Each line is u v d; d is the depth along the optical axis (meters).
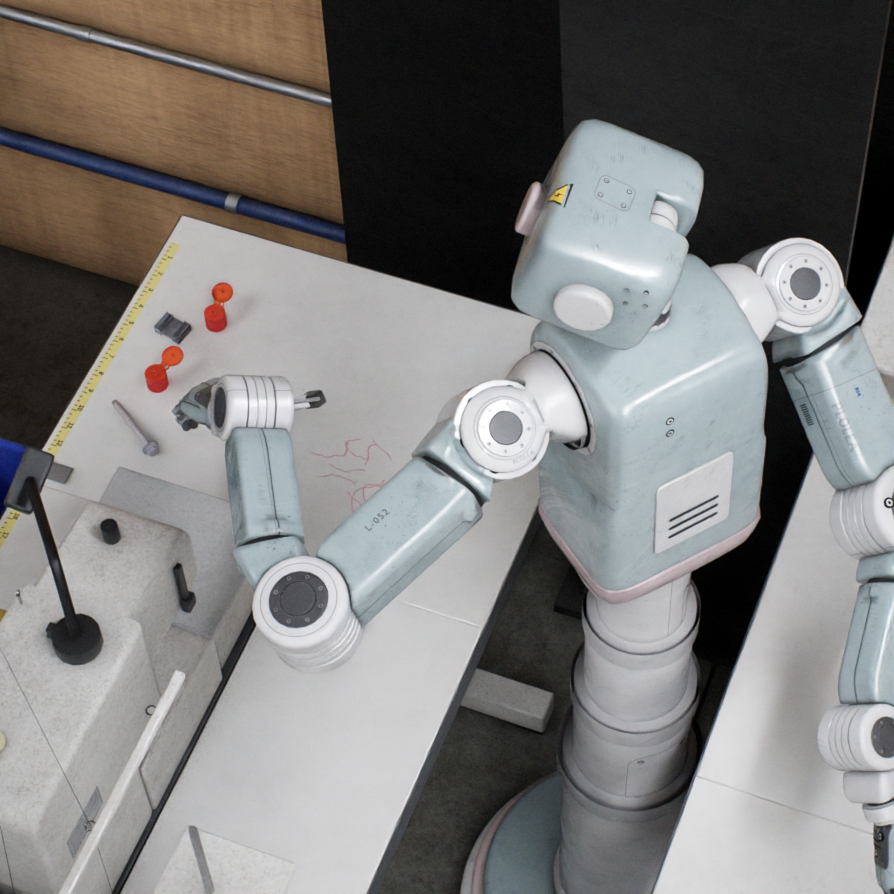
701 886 2.149
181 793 2.220
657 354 1.886
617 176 1.794
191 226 2.636
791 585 2.336
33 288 3.568
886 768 1.936
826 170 2.149
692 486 1.980
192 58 3.036
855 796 1.961
